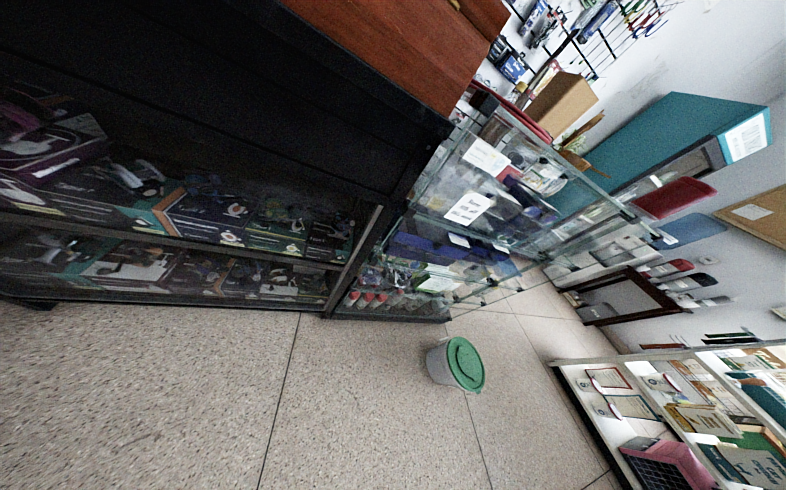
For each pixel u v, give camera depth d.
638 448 1.113
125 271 0.544
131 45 0.168
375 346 0.944
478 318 1.444
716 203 1.879
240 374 0.669
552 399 1.270
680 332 1.898
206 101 0.202
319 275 0.798
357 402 0.769
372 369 0.871
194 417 0.573
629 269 2.018
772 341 1.568
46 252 0.491
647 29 1.218
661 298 1.816
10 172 0.283
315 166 0.268
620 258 2.181
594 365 1.778
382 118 0.223
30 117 0.302
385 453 0.714
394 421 0.787
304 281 0.792
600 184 1.830
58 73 0.178
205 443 0.554
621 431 1.258
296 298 0.761
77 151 0.341
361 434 0.715
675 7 1.244
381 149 0.256
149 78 0.185
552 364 1.444
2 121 0.281
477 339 1.299
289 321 0.840
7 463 0.432
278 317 0.831
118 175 0.340
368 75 0.188
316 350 0.817
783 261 1.574
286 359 0.752
